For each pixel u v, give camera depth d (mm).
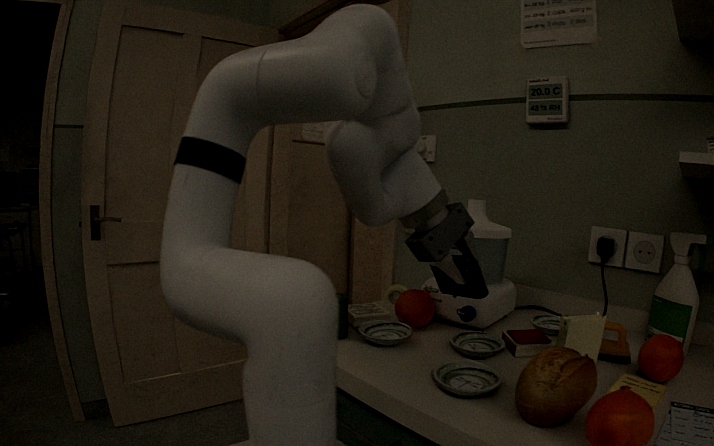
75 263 1307
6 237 2050
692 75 608
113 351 1352
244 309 257
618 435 307
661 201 692
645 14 653
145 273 1457
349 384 541
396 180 497
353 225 2459
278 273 266
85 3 1112
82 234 1223
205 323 276
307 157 2175
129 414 1405
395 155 443
